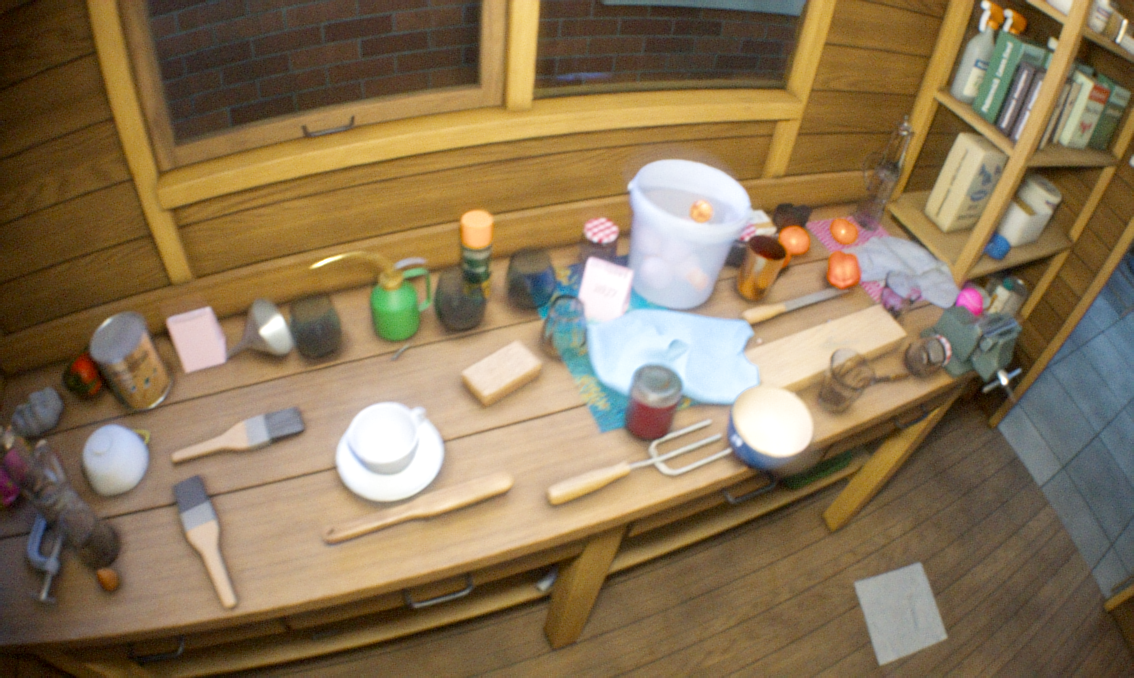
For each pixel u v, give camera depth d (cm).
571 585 116.3
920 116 130.2
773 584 167.6
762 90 116.5
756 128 124.6
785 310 114.3
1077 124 114.7
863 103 129.0
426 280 114.1
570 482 85.2
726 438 95.3
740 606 163.3
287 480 84.5
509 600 133.6
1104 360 248.9
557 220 117.9
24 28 55.8
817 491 189.8
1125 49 96.4
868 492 160.4
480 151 106.7
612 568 140.6
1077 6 76.3
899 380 106.3
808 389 103.2
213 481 82.6
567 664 149.8
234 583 72.7
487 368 97.5
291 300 107.9
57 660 72.5
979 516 183.7
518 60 92.2
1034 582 164.3
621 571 169.1
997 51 105.2
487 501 85.4
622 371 98.8
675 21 206.9
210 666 113.2
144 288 97.9
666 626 158.4
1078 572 165.7
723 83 116.3
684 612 161.3
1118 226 140.0
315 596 73.4
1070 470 198.5
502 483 83.5
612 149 116.5
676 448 93.5
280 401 93.5
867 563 172.2
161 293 95.0
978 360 104.6
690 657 152.3
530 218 115.2
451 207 113.4
